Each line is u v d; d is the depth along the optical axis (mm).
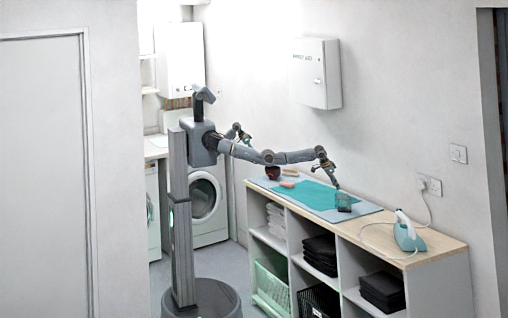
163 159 4606
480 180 2783
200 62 5047
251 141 4543
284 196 3510
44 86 2929
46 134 2931
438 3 2925
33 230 2895
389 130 3254
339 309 3597
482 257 2807
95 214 2988
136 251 3094
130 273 3076
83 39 2979
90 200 2977
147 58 4856
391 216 3205
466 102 2818
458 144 2872
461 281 2839
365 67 3390
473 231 2837
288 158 3206
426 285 2729
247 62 4539
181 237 3390
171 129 3471
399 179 3214
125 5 3087
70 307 2981
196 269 4366
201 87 3450
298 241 3501
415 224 3098
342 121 3590
